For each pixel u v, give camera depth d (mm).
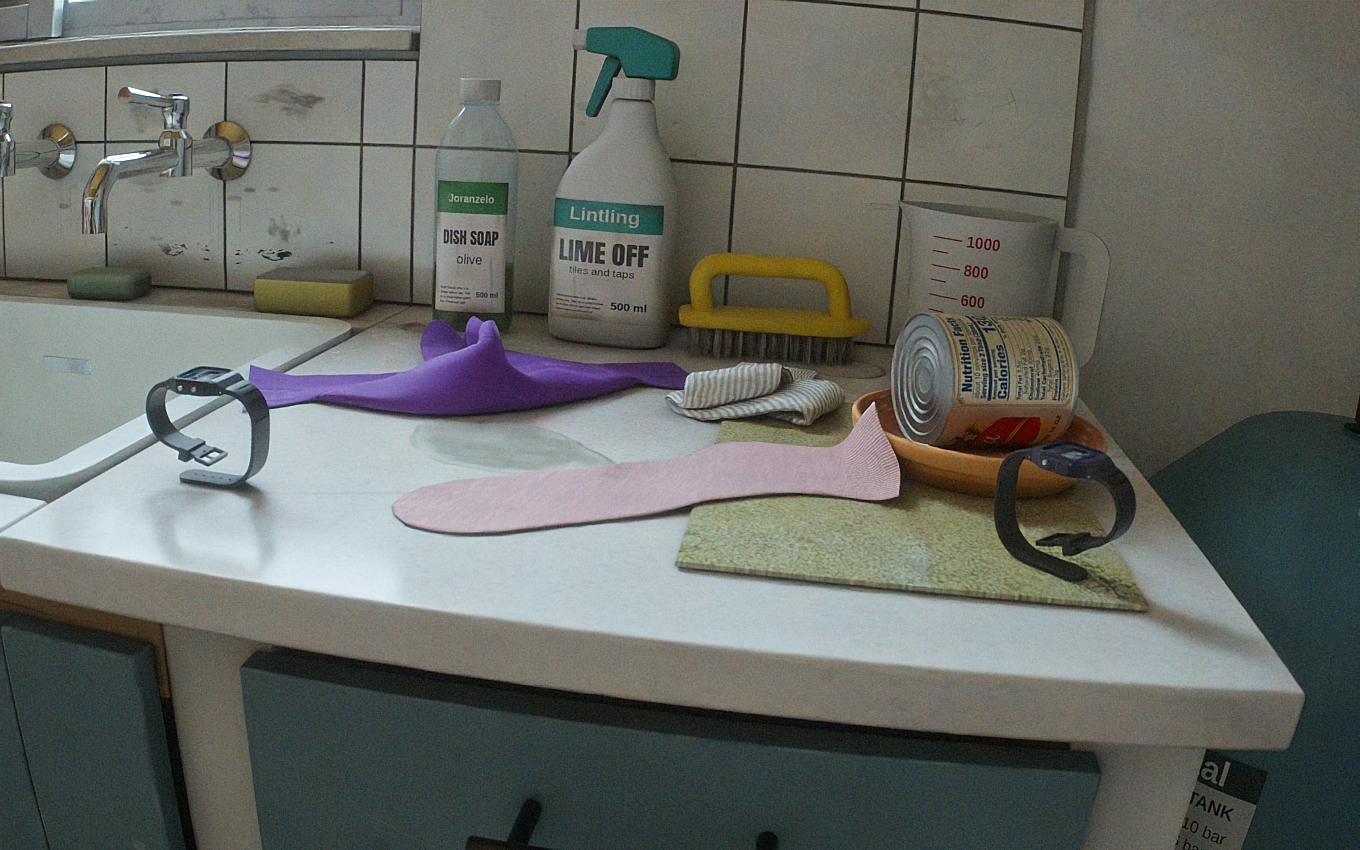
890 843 491
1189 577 539
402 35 987
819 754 483
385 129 1027
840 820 491
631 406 778
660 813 502
